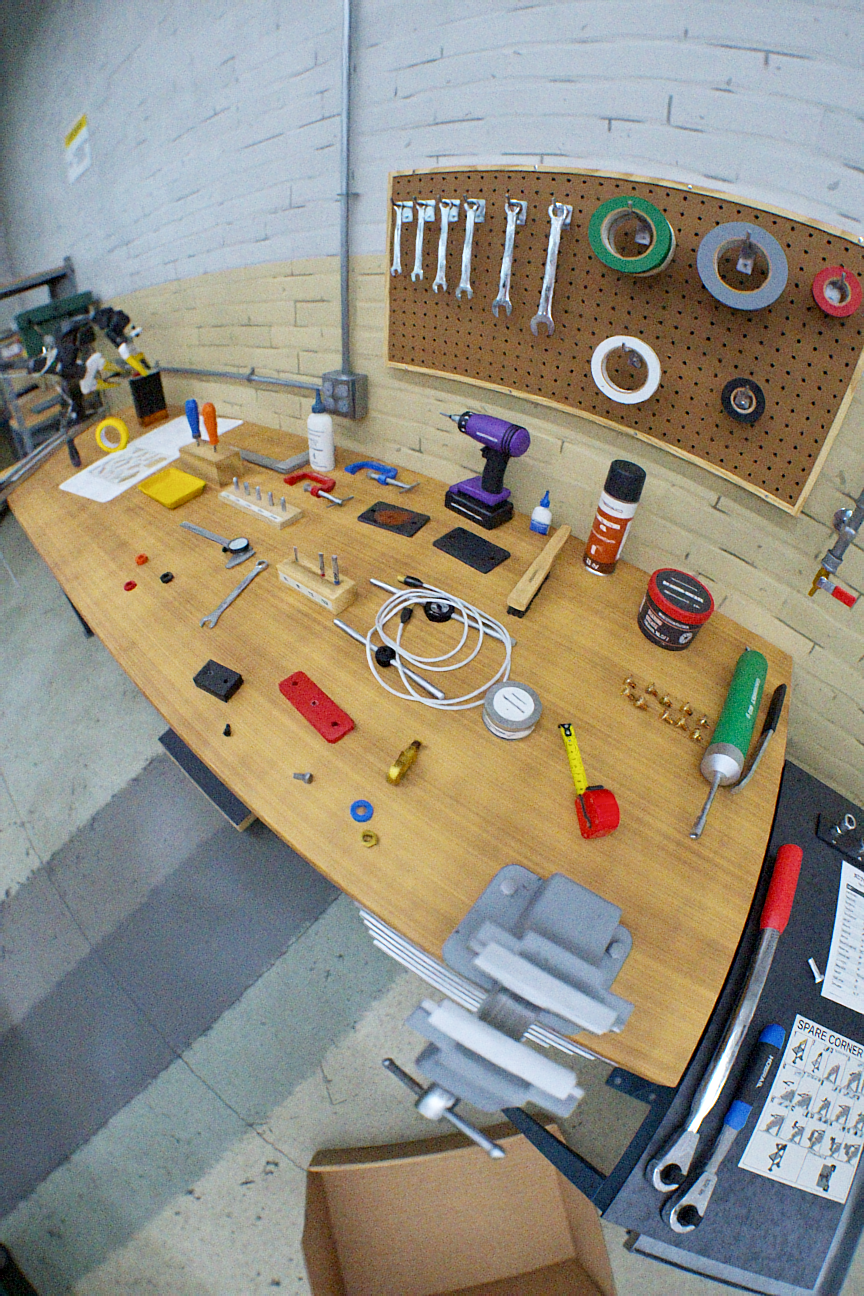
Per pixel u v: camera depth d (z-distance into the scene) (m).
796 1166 0.197
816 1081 0.262
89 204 0.965
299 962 1.079
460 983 0.482
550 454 0.796
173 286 1.054
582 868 0.452
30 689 1.621
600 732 0.571
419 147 0.484
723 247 0.337
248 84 0.468
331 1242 0.505
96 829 1.264
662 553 0.770
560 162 0.409
